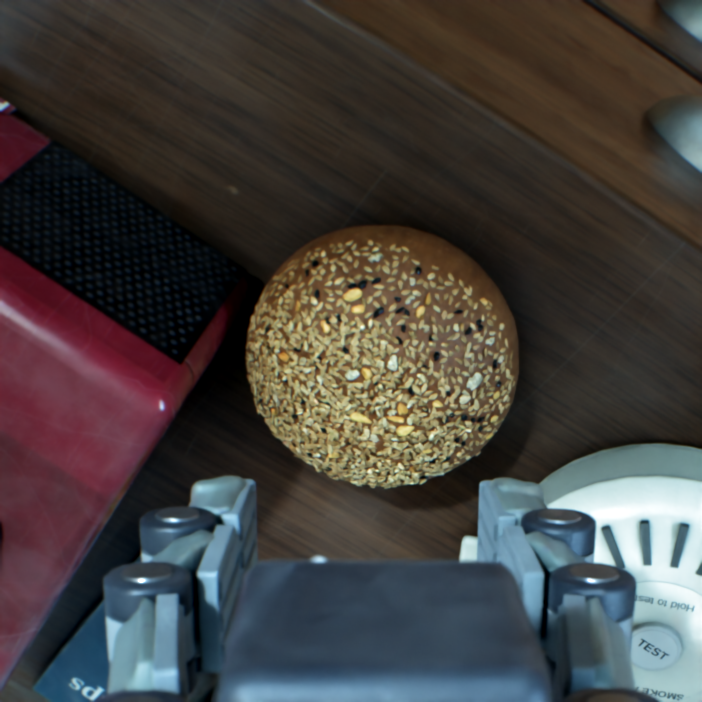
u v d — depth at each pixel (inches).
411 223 16.66
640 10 26.48
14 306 13.57
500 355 16.00
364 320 15.24
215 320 15.75
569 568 8.65
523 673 4.71
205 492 10.17
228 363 18.38
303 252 15.79
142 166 16.49
